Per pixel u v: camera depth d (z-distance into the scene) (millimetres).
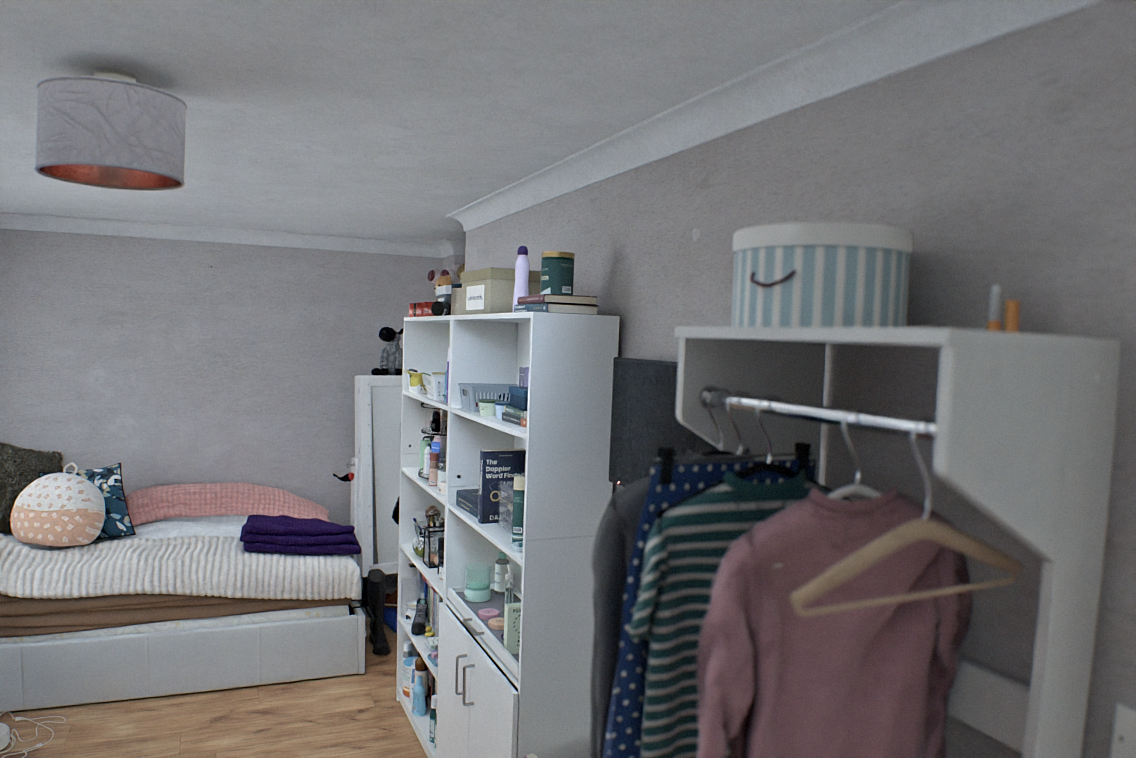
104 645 3444
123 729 3248
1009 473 892
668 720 1162
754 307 1196
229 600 3691
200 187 3134
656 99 1800
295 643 3788
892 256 1142
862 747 1081
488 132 2155
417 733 3339
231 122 2115
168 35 1472
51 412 4181
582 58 1551
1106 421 963
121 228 4241
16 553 3416
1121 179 981
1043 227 1083
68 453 4228
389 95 1839
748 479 1299
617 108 1884
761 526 989
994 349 867
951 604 1115
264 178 2913
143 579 3516
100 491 3813
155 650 3533
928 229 1269
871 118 1383
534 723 2200
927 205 1271
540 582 2176
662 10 1304
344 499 4861
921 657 1099
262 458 4648
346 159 2551
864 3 1234
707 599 1176
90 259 4207
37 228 4084
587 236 2462
